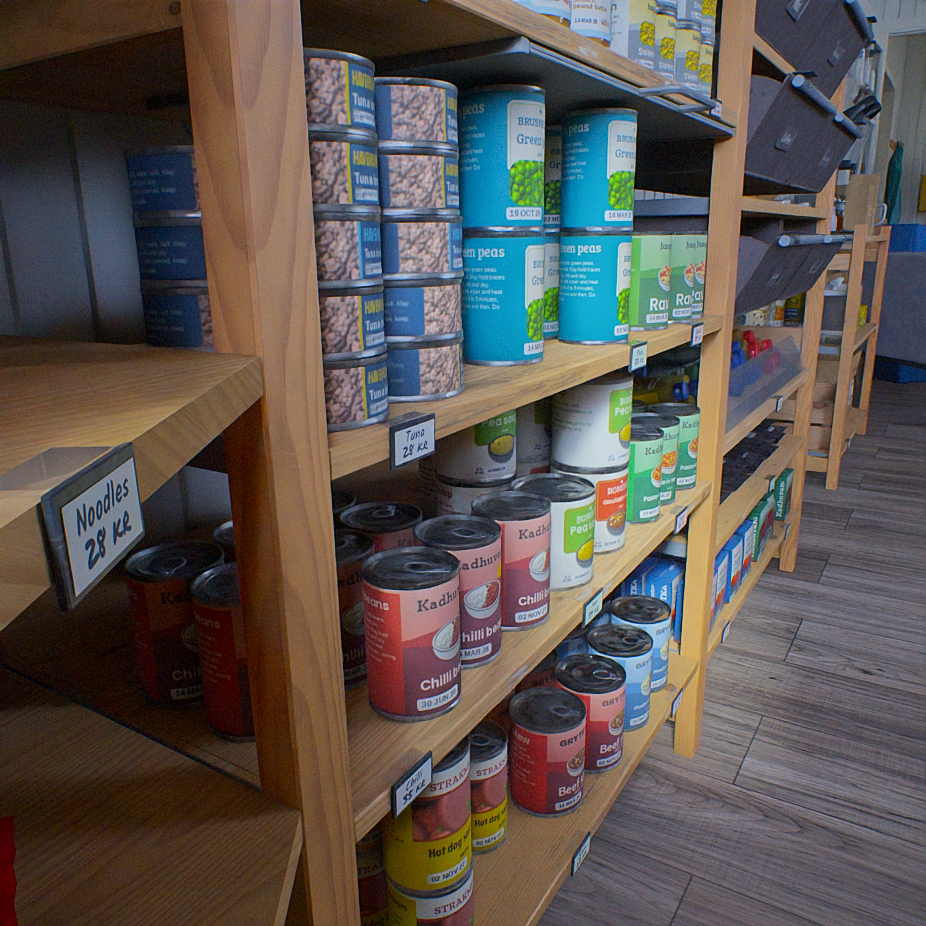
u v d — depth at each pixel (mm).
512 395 579
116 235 846
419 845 622
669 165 1112
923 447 3063
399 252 500
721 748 1288
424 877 630
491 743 830
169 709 596
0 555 145
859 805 1151
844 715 1369
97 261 831
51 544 162
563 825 875
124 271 860
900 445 3097
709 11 916
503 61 567
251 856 399
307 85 401
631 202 764
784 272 1307
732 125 984
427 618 557
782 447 1759
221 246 357
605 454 841
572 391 830
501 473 815
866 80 2693
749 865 1046
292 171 362
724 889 1008
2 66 430
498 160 622
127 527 196
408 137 482
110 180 831
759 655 1571
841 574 1936
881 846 1072
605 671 972
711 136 1009
